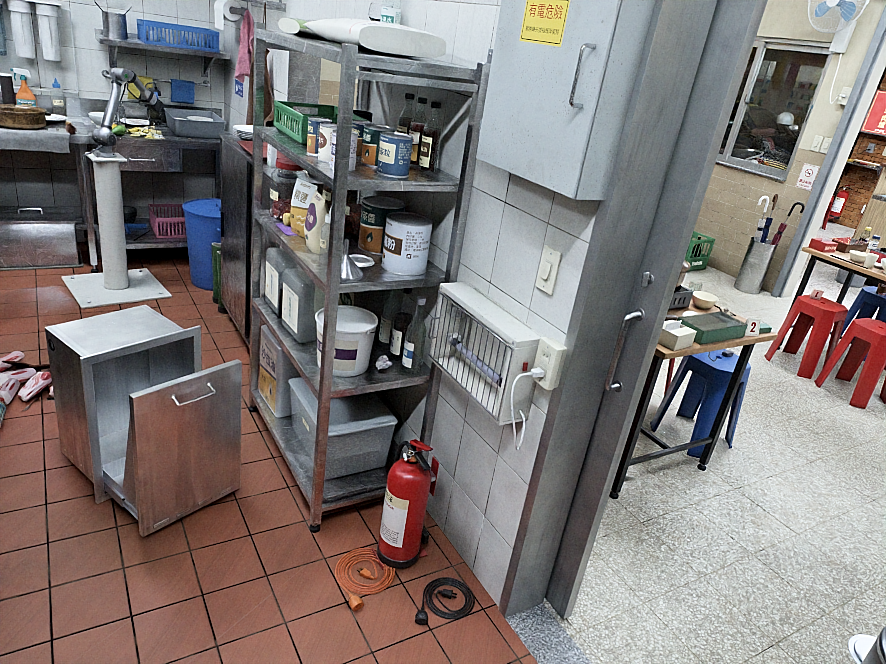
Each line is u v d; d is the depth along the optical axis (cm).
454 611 207.1
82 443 229.2
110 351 209.7
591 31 136.2
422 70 178.1
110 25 385.0
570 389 173.2
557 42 145.2
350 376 220.6
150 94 368.8
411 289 226.8
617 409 178.7
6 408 262.0
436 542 234.7
